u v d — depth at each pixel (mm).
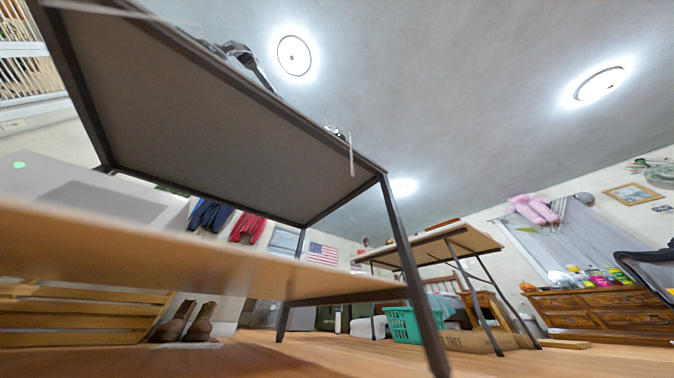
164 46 532
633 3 1218
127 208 503
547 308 1995
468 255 1511
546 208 2550
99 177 507
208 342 851
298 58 1439
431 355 387
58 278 579
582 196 2372
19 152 442
